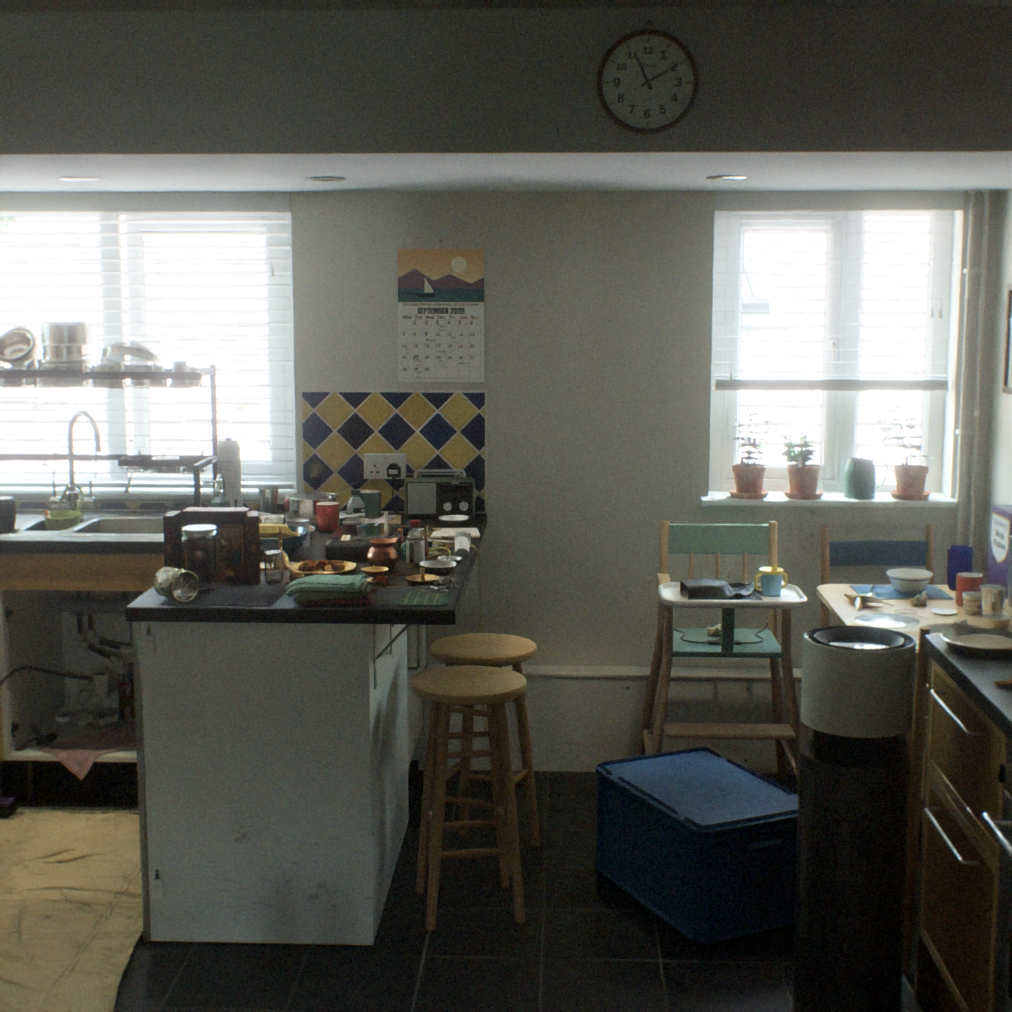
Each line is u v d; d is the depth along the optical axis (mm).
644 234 5159
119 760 4908
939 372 5314
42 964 3817
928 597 4679
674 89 3502
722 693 5277
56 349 5047
